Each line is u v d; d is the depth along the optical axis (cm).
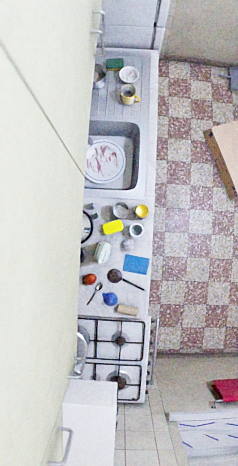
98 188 156.2
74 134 63.1
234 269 230.5
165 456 104.1
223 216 231.4
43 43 33.3
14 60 25.3
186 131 233.0
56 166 48.7
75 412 60.8
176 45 211.3
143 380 148.5
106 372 148.6
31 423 36.0
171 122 233.1
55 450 51.0
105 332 149.1
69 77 51.7
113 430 60.7
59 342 57.6
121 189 156.1
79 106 66.2
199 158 232.5
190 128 233.0
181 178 232.1
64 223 59.1
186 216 231.5
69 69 50.8
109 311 140.4
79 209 78.8
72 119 59.1
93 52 80.6
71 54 50.8
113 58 139.5
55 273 52.7
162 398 157.4
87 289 140.6
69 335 70.2
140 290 140.6
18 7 23.3
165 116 233.4
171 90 233.8
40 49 32.5
